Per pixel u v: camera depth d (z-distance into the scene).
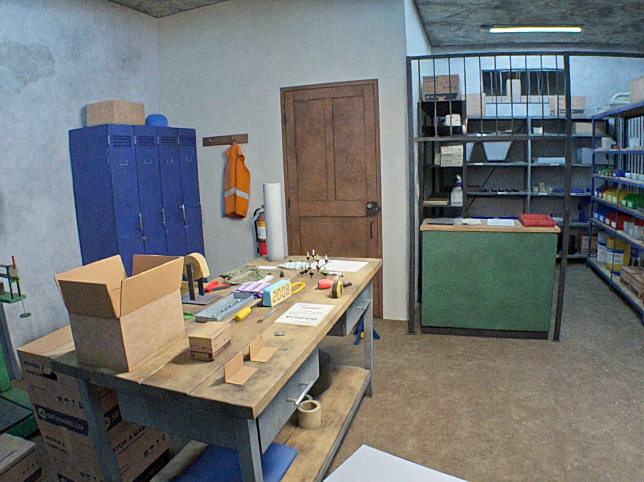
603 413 2.130
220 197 4.176
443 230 3.278
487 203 5.945
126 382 1.137
